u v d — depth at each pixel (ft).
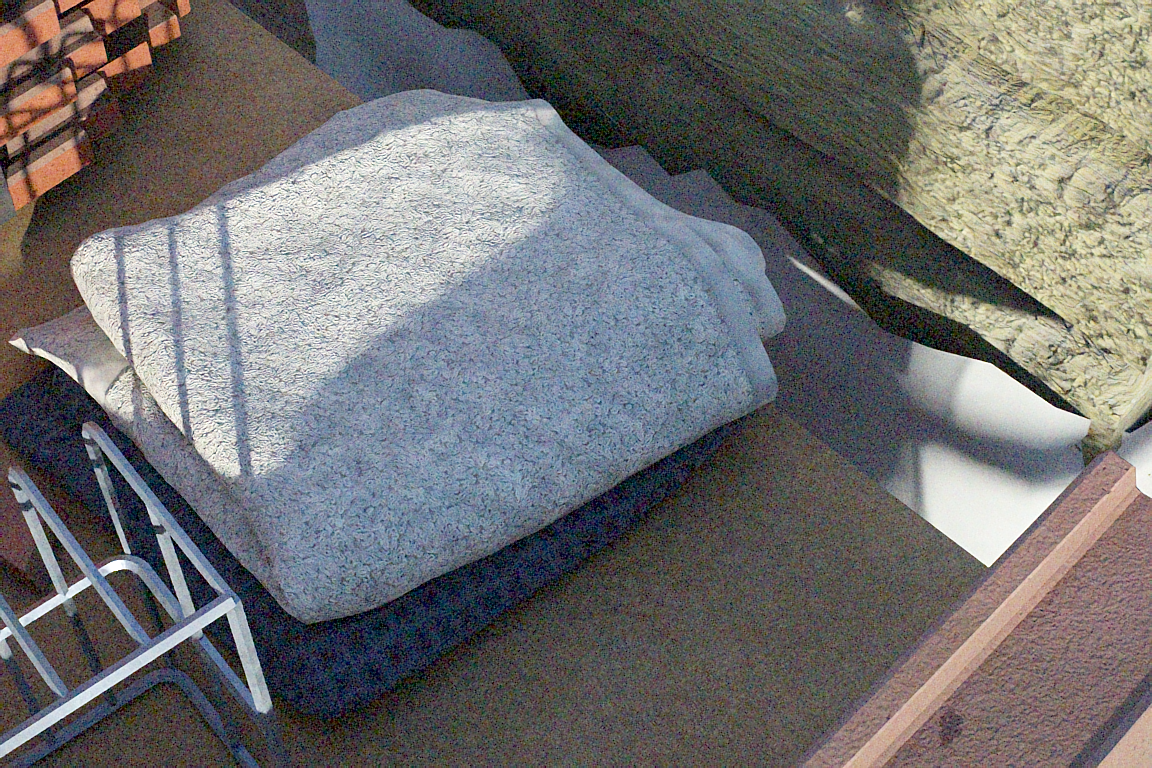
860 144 2.432
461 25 3.069
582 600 1.779
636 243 1.856
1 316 2.025
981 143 2.229
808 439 1.901
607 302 1.796
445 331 1.795
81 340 1.858
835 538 1.821
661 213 1.908
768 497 1.855
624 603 1.776
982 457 2.515
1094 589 1.374
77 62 2.035
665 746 1.676
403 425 1.717
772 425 1.913
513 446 1.716
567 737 1.683
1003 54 2.121
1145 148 2.046
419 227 1.885
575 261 1.845
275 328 1.798
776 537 1.823
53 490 1.870
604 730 1.688
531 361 1.763
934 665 1.311
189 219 1.885
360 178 1.927
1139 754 1.302
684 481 1.869
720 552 1.813
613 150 2.783
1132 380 2.340
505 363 1.762
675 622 1.762
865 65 2.326
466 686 1.719
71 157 2.075
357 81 3.306
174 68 2.291
